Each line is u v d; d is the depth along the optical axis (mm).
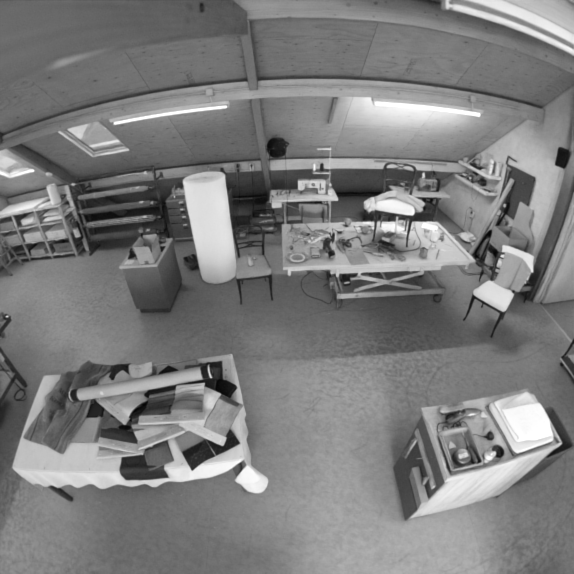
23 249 5483
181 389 1926
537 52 1928
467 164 4952
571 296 3731
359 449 2398
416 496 1631
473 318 3642
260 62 2811
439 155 5121
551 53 1897
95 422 1850
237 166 5307
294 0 1886
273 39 2473
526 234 3836
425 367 3073
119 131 3857
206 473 1733
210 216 3899
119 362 3264
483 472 1358
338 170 6007
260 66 2877
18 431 2391
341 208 6752
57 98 2782
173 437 1791
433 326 3577
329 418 2672
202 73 2906
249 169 5418
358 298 4100
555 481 1801
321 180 5051
